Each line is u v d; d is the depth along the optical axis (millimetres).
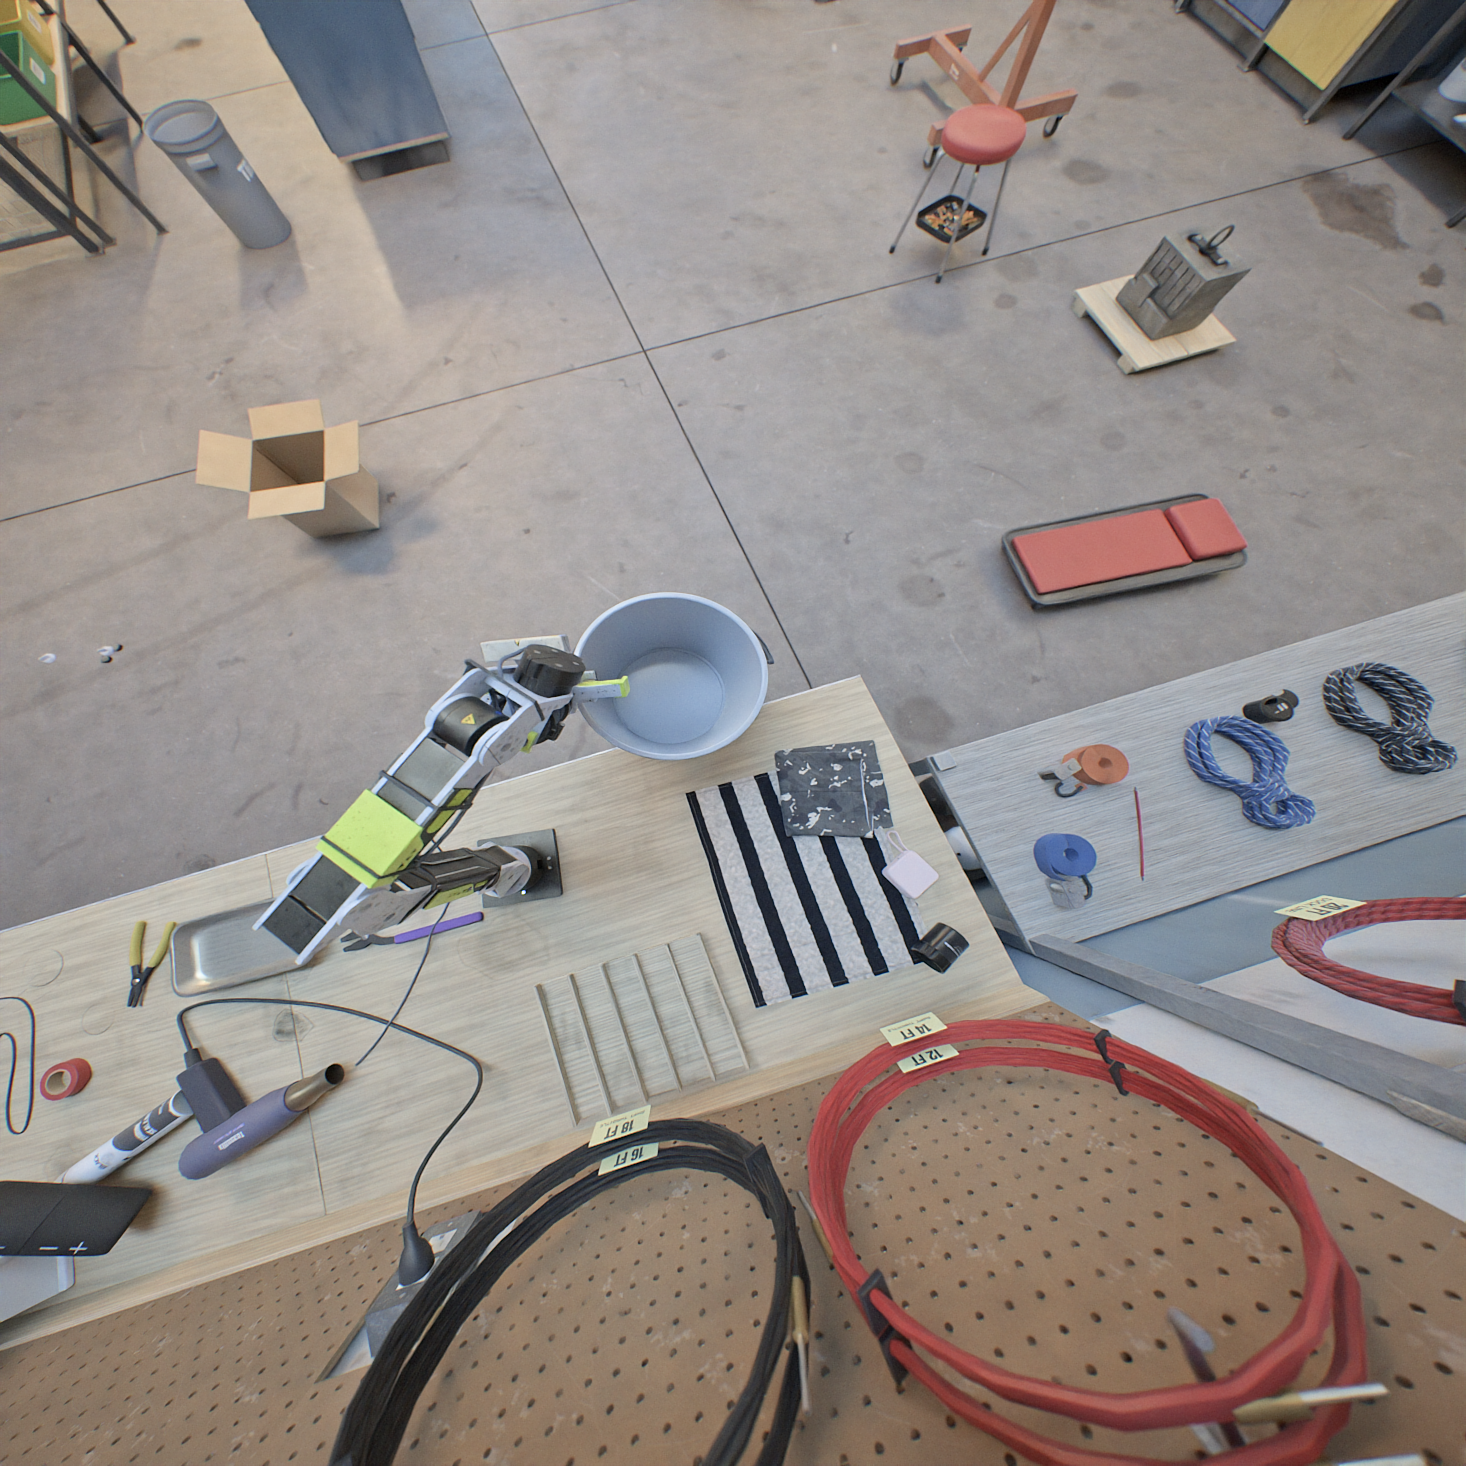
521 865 736
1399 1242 327
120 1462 450
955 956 753
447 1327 446
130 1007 829
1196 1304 327
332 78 2319
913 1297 384
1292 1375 248
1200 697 1020
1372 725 957
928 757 1007
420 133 2563
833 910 826
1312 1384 276
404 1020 809
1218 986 677
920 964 804
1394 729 945
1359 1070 444
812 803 861
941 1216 444
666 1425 351
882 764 889
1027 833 963
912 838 855
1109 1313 336
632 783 896
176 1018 822
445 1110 775
